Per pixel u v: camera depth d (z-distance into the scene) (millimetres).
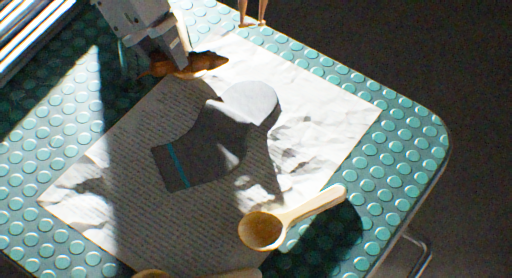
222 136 1120
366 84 1200
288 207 1054
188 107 1157
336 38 2405
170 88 1179
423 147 1128
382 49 2384
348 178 1088
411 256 1933
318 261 1004
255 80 1191
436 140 1137
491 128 2205
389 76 2315
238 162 1093
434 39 2423
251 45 1242
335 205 1059
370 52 2374
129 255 998
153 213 1040
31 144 1103
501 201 2046
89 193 1055
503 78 2332
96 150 1101
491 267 1918
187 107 1157
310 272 994
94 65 1204
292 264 1000
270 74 1205
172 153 1098
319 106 1168
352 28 2437
